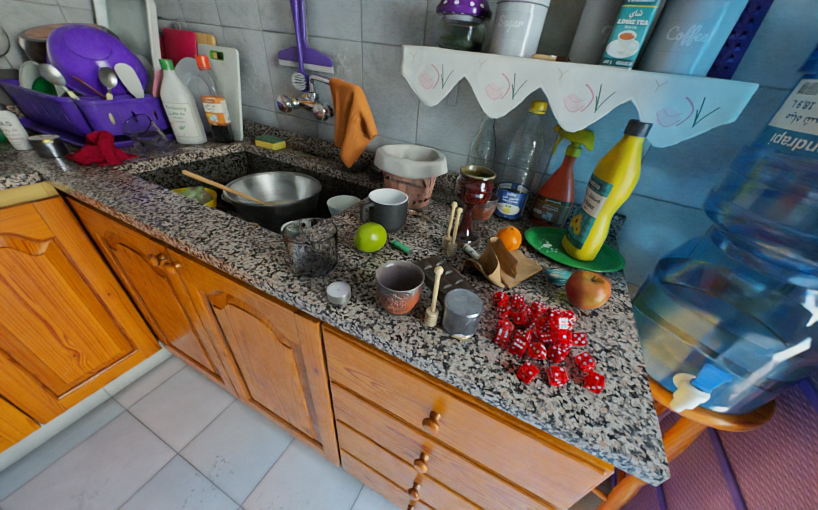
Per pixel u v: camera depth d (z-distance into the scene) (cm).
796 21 49.3
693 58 45.4
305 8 85.3
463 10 57.9
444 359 39.5
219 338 81.5
